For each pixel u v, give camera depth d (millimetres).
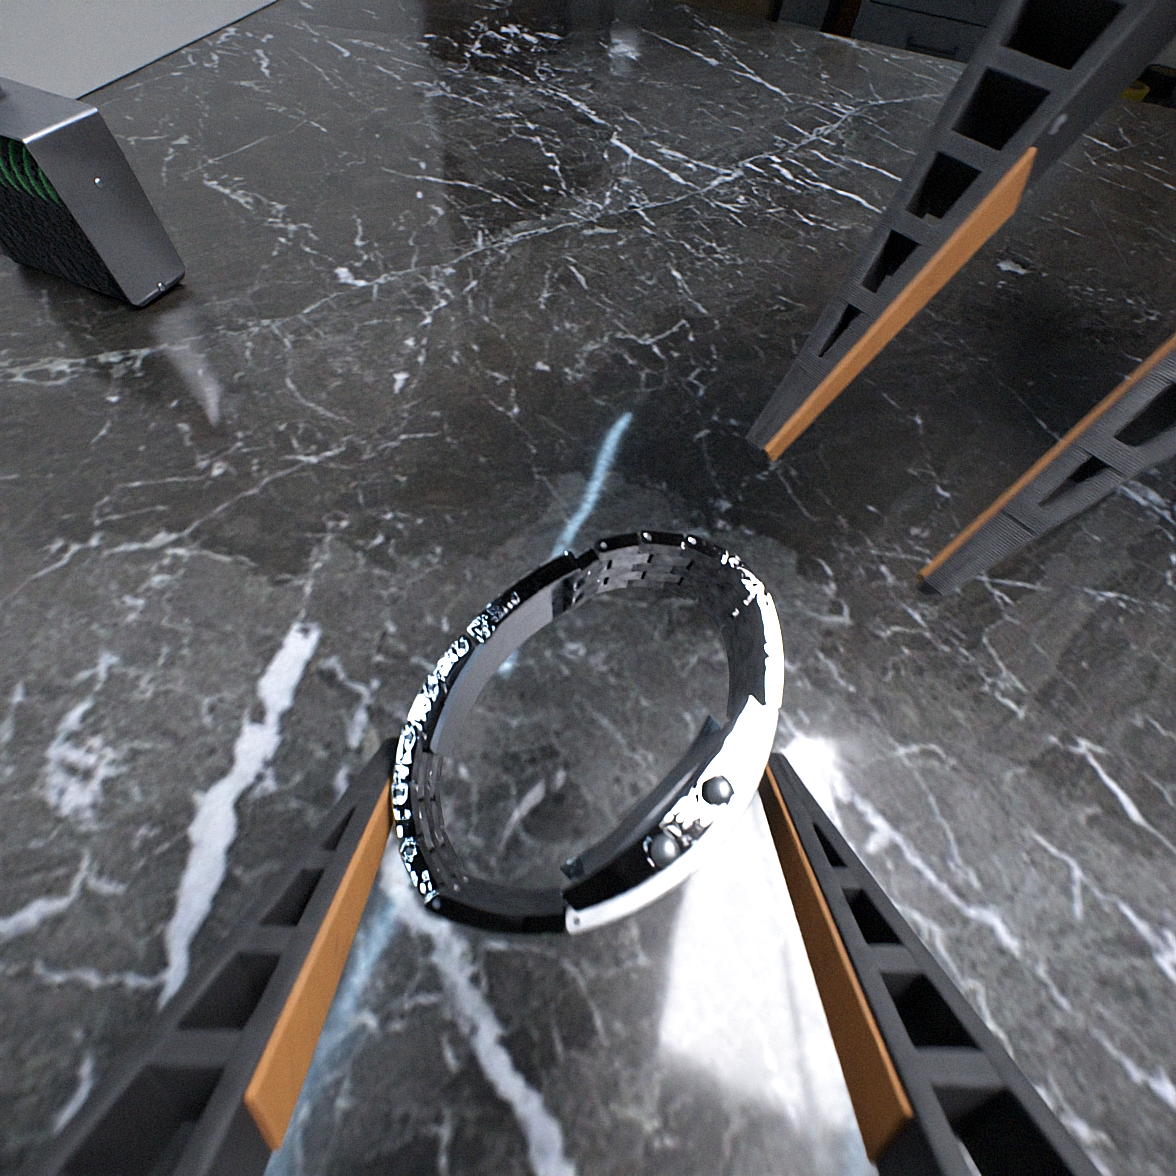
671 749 219
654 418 311
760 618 114
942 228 91
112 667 218
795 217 435
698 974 183
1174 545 294
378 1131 158
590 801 207
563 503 276
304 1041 72
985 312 390
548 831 201
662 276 381
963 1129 70
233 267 349
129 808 194
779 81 571
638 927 188
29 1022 164
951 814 215
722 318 362
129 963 173
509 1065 168
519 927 94
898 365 352
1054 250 442
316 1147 156
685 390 325
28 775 197
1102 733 237
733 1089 169
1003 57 88
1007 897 202
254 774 203
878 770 222
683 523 276
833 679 240
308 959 74
